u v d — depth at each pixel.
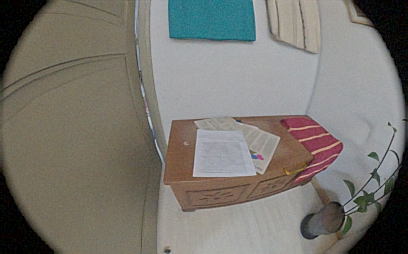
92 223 0.147
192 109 0.778
